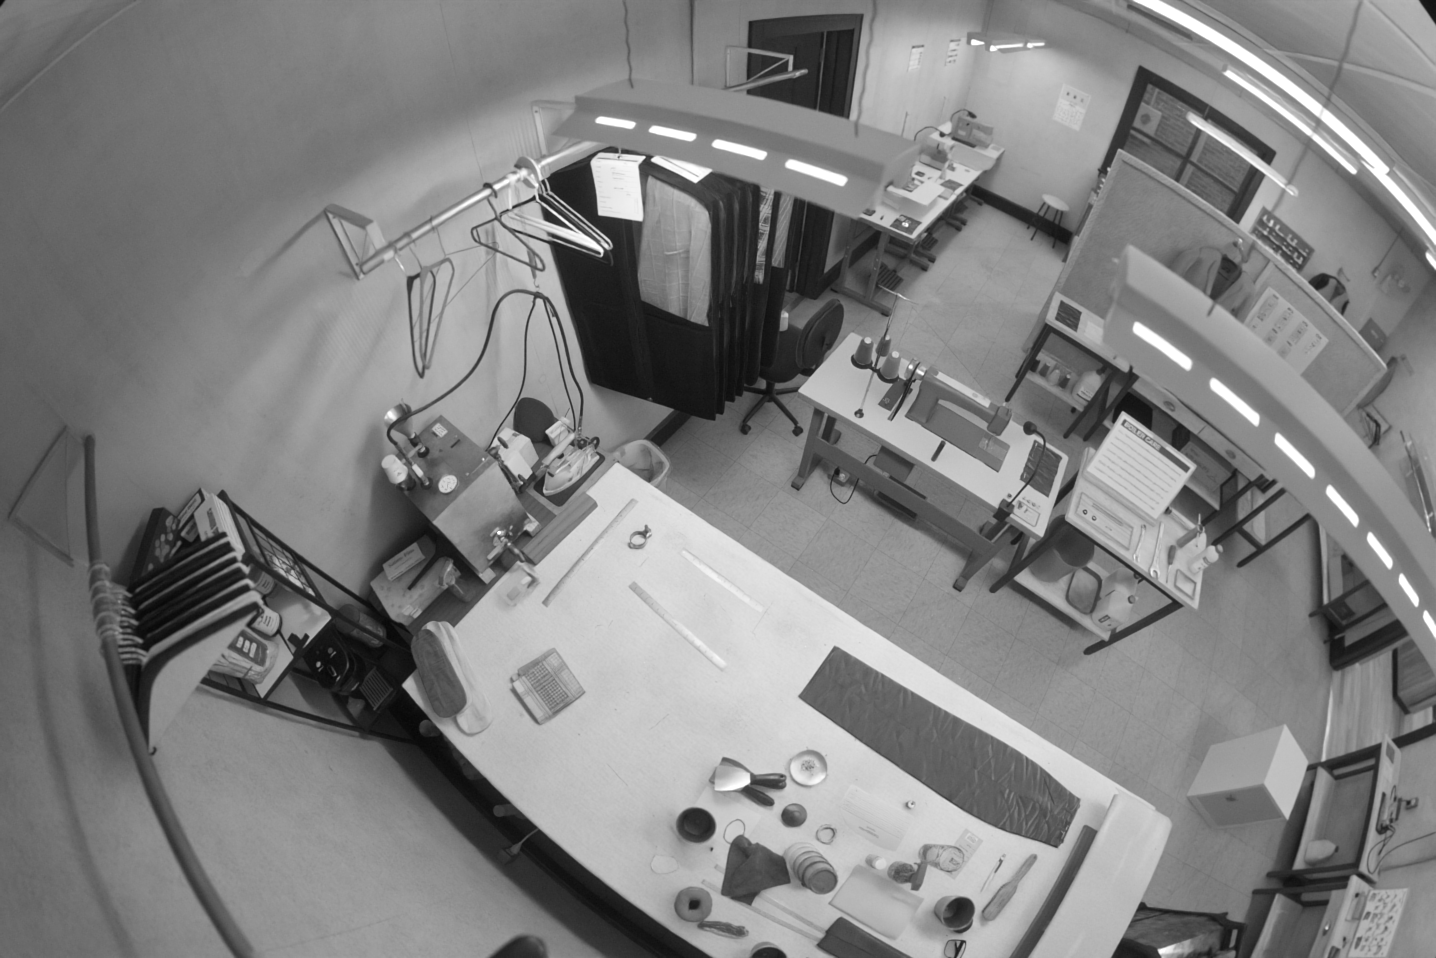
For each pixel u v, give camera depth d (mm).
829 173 648
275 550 1209
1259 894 1236
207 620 532
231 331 822
